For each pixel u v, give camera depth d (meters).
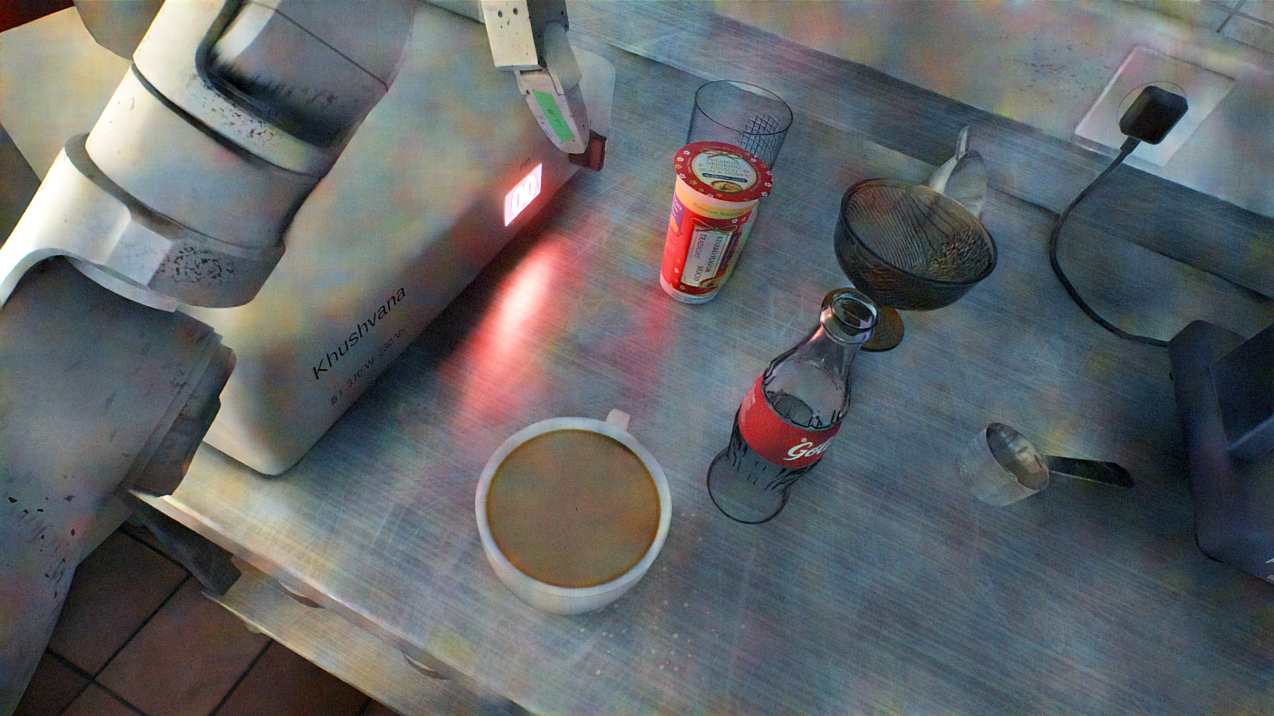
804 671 0.353
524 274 0.513
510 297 0.495
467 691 0.942
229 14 0.173
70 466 0.190
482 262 0.469
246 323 0.321
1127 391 0.535
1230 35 0.559
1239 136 0.548
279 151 0.191
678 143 0.667
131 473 0.202
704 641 0.355
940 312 0.562
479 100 0.479
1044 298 0.598
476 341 0.463
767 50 0.710
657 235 0.568
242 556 0.372
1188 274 0.663
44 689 1.019
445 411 0.423
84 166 0.179
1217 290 0.653
